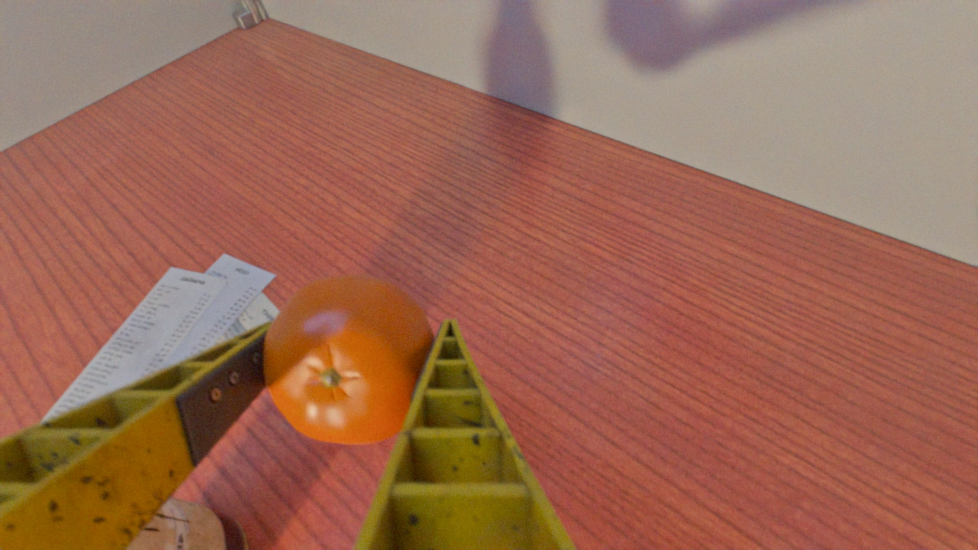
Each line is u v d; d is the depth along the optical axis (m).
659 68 0.343
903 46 0.251
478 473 0.088
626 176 0.386
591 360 0.289
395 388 0.125
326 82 0.514
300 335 0.122
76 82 0.506
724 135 0.349
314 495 0.255
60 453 0.089
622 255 0.337
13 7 0.444
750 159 0.350
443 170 0.409
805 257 0.323
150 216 0.403
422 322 0.138
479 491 0.071
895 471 0.239
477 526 0.072
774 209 0.352
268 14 0.620
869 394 0.263
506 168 0.404
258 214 0.394
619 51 0.353
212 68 0.554
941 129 0.267
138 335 0.327
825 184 0.329
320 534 0.243
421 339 0.133
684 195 0.368
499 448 0.086
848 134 0.298
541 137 0.426
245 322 0.327
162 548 0.179
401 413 0.130
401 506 0.071
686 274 0.322
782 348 0.284
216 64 0.559
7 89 0.465
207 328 0.326
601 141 0.416
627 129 0.399
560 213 0.367
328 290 0.129
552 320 0.309
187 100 0.514
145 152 0.461
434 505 0.071
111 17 0.506
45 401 0.303
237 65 0.553
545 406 0.274
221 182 0.423
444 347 0.131
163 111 0.504
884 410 0.258
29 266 0.378
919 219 0.308
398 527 0.072
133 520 0.091
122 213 0.409
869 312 0.294
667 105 0.360
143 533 0.172
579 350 0.294
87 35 0.497
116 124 0.496
